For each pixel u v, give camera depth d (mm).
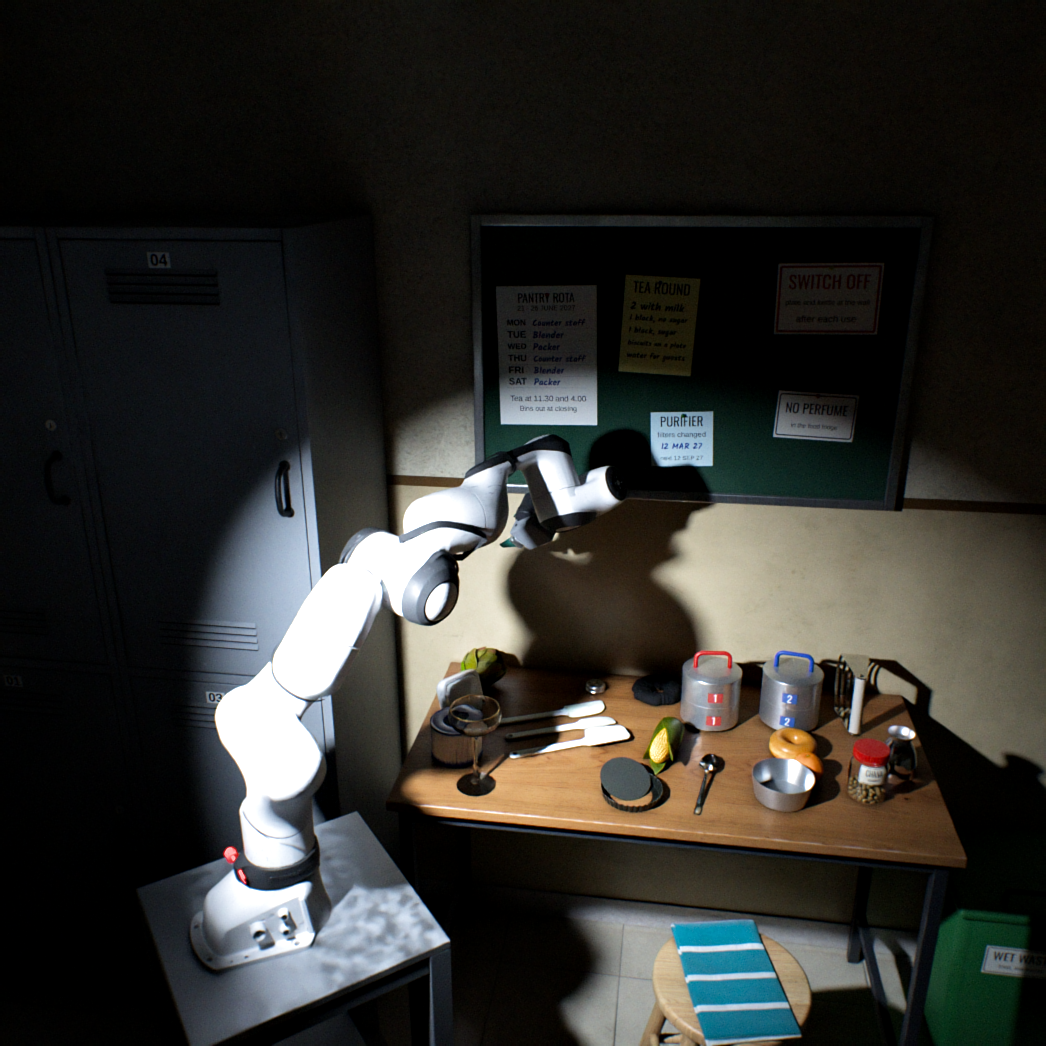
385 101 1946
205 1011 1424
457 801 1851
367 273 2011
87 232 1667
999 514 2036
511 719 2109
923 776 1919
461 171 1969
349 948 1537
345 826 1818
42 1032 2251
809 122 1838
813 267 1910
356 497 2015
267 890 1514
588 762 1969
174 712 1995
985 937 2000
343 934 1564
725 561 2169
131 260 1672
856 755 1823
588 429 2097
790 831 1764
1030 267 1864
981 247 1865
